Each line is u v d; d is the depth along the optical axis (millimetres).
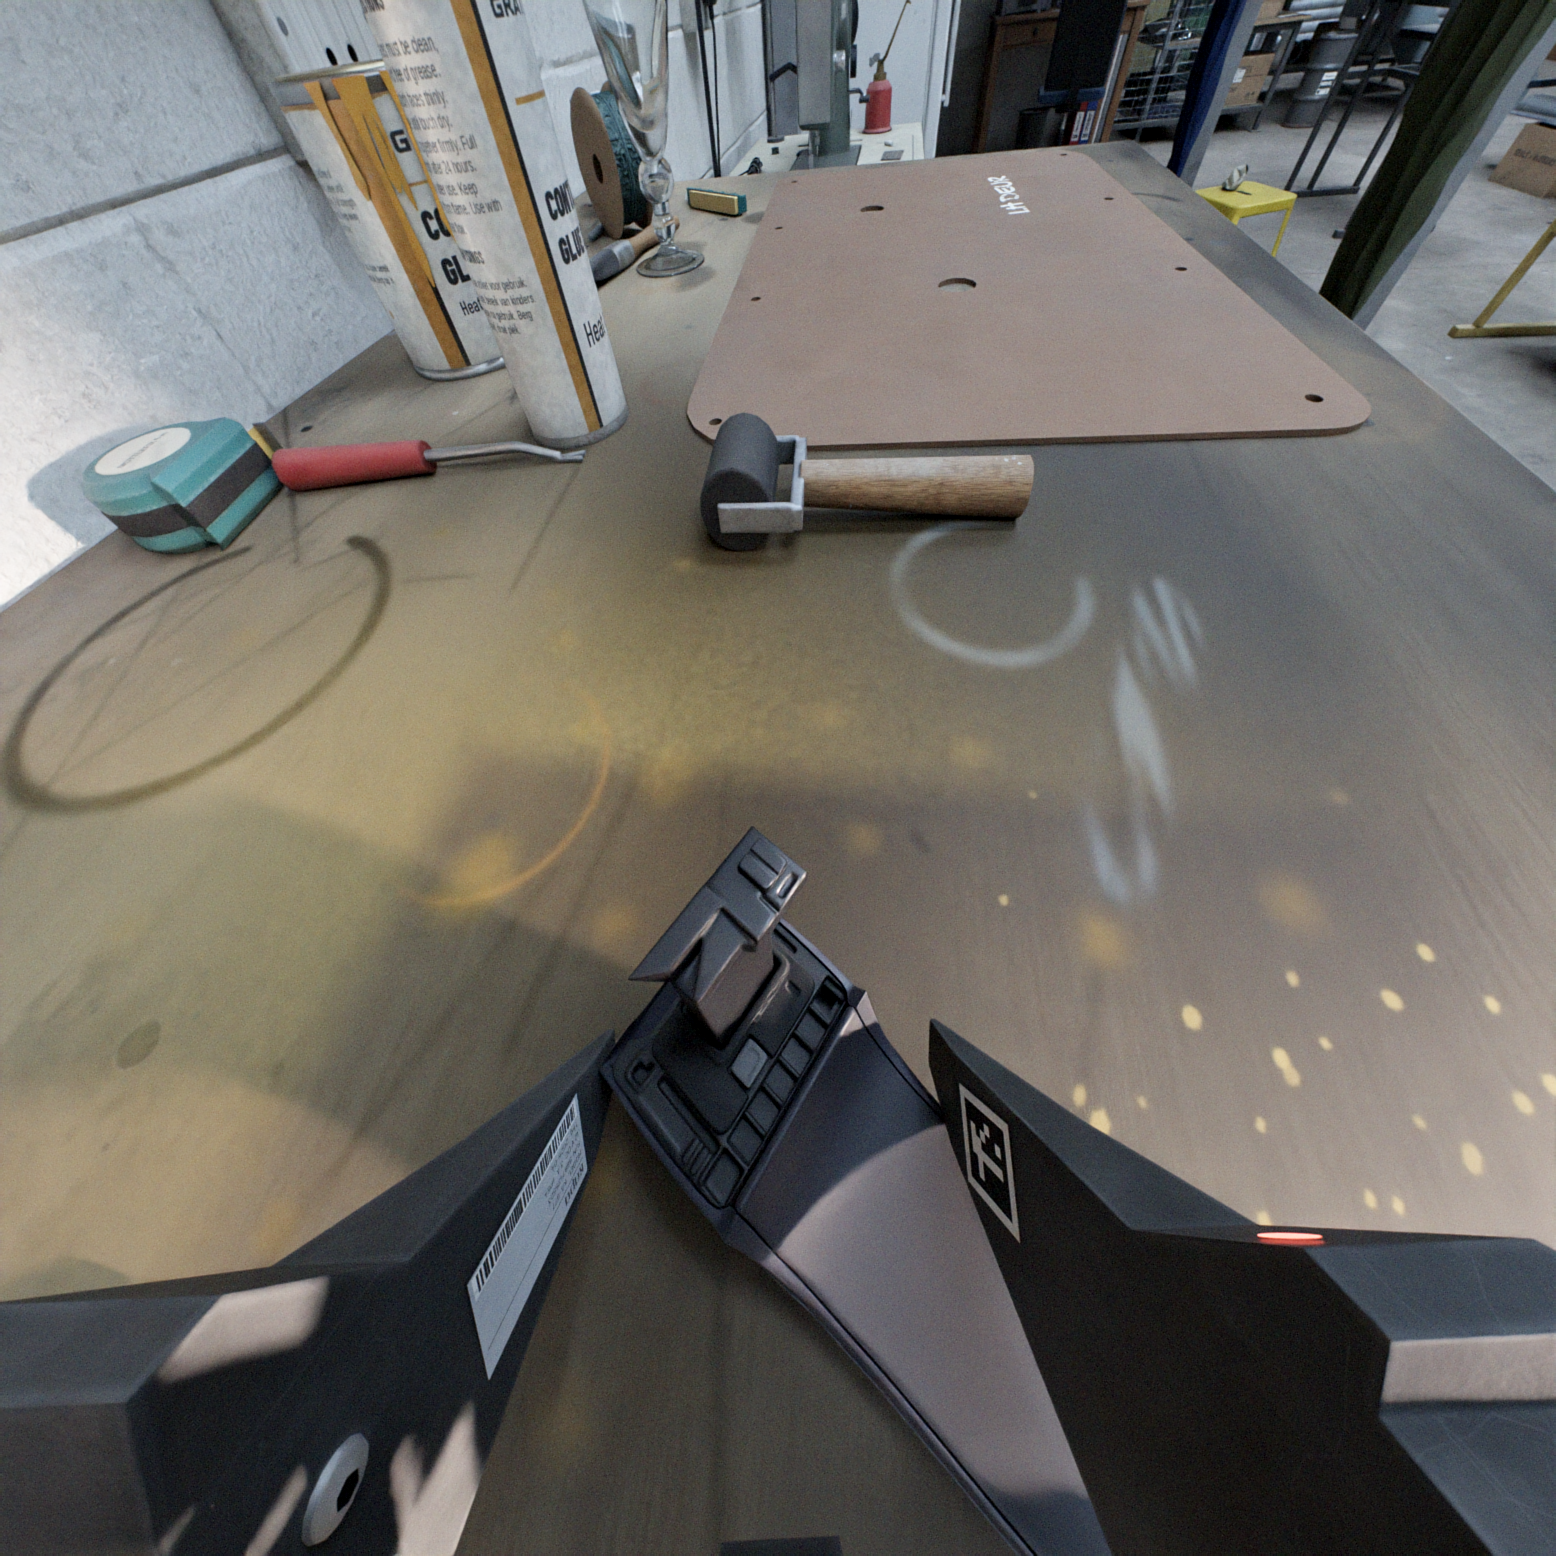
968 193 542
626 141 506
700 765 176
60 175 281
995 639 196
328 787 185
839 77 1256
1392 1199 104
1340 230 2879
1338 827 146
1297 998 124
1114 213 462
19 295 270
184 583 266
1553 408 1832
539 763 182
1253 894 138
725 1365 99
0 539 270
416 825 172
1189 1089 116
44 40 272
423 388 383
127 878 171
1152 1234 55
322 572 260
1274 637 185
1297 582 199
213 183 345
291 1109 129
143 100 309
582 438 307
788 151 1431
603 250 487
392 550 266
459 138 215
